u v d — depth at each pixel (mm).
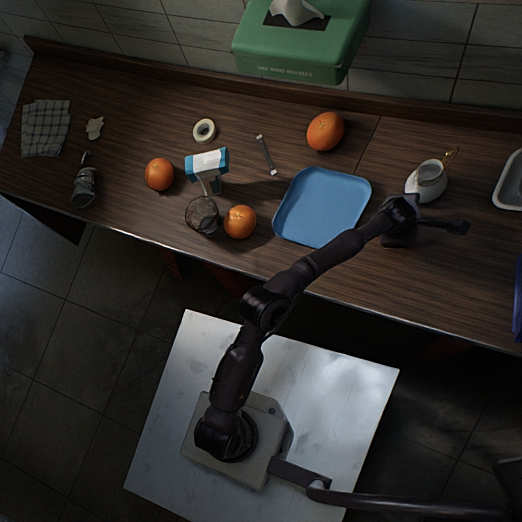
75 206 1577
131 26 1379
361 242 996
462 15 968
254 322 987
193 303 2226
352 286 1280
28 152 1691
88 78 1632
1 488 2535
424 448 1856
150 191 1516
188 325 1541
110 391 2347
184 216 1467
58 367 2468
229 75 1389
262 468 1254
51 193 1653
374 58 1143
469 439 1811
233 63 1346
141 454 1565
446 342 1578
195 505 1487
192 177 1325
